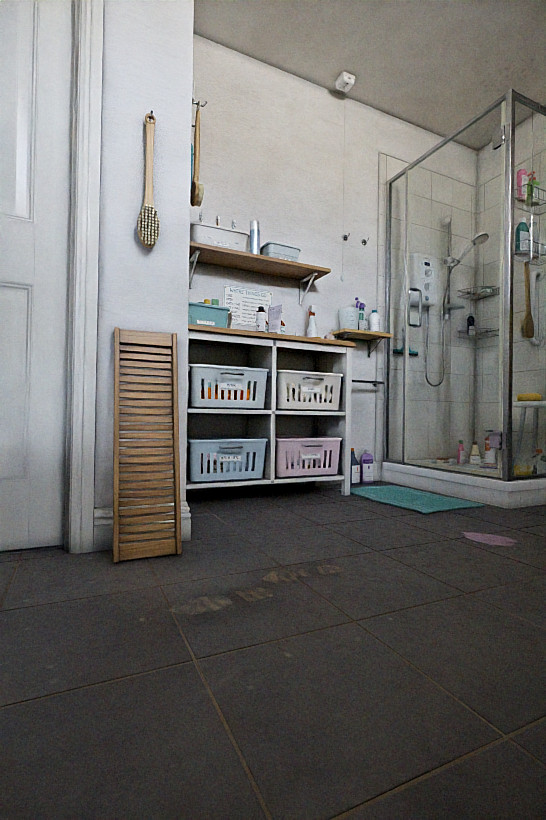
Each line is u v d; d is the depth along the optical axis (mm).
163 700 607
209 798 453
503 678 670
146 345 1315
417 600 952
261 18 2126
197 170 1488
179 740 533
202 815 434
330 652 736
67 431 1262
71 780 473
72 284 1269
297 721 569
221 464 2043
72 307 1269
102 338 1277
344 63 2389
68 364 1263
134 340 1291
